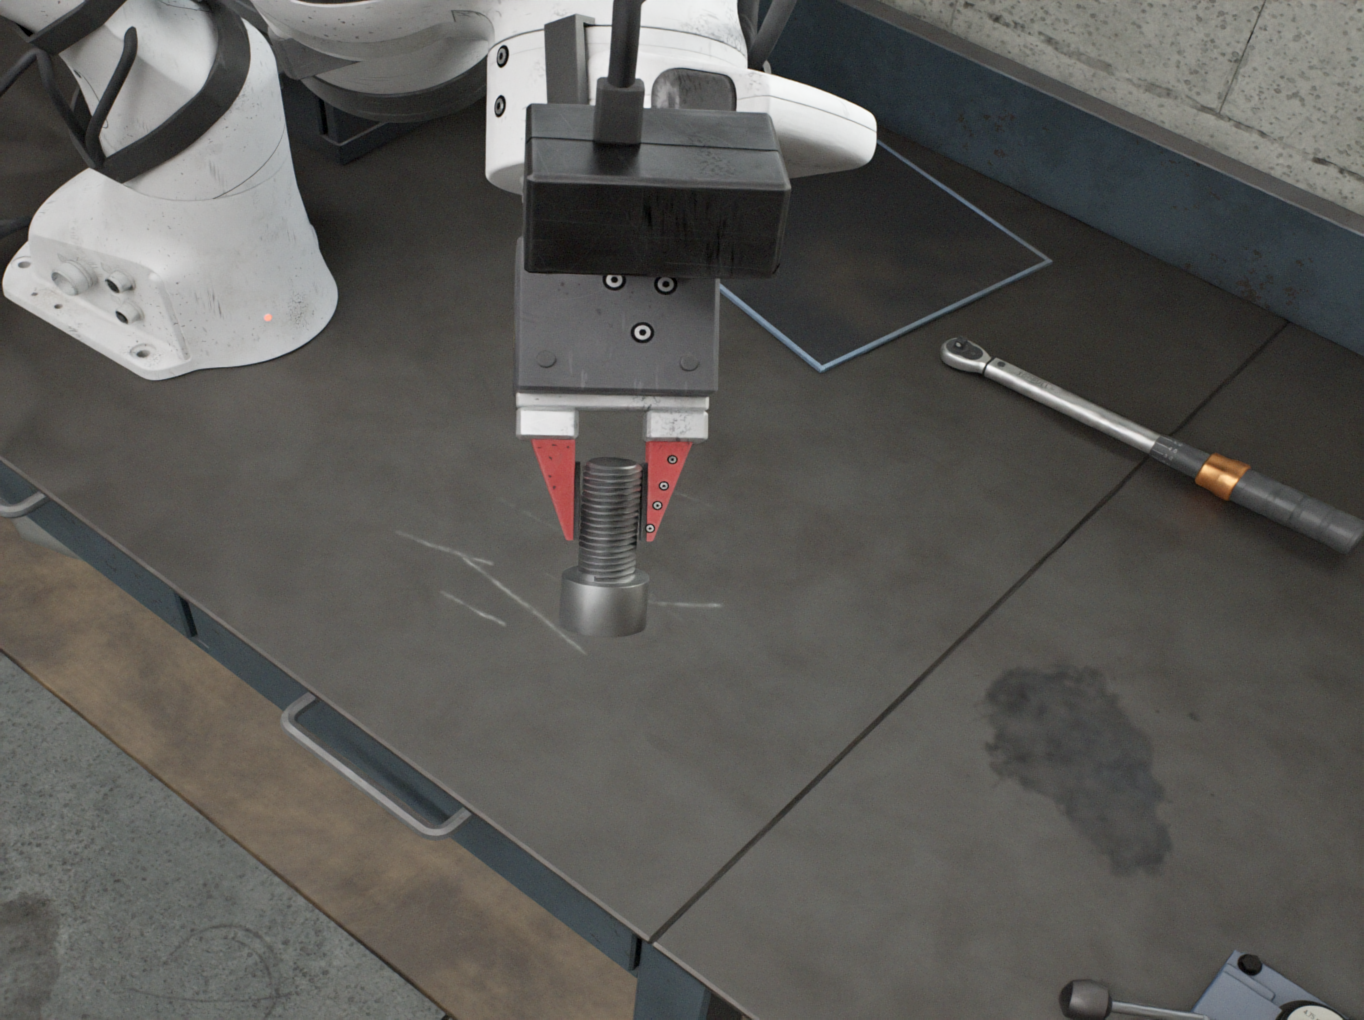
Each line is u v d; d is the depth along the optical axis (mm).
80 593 1824
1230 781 937
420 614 982
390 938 1573
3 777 1884
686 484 1065
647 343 555
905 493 1072
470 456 1070
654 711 946
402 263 1194
